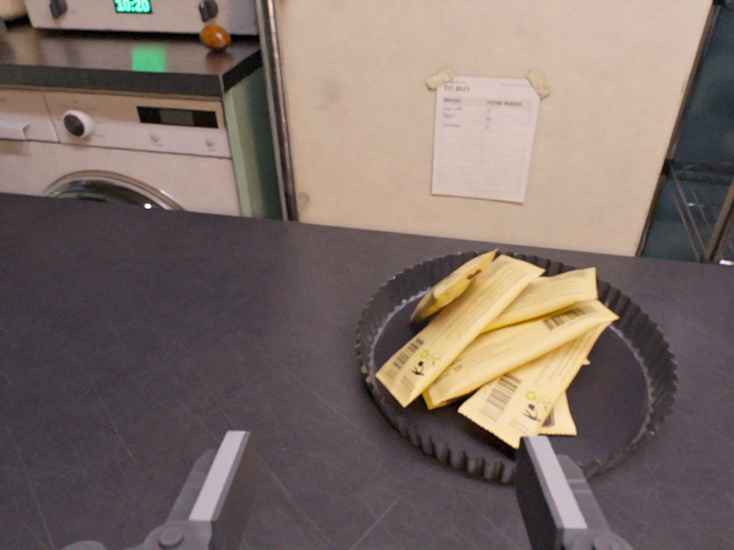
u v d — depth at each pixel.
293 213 0.839
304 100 0.797
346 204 0.878
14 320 0.608
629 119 0.703
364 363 0.508
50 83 0.925
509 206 0.811
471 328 0.460
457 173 0.799
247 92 0.933
